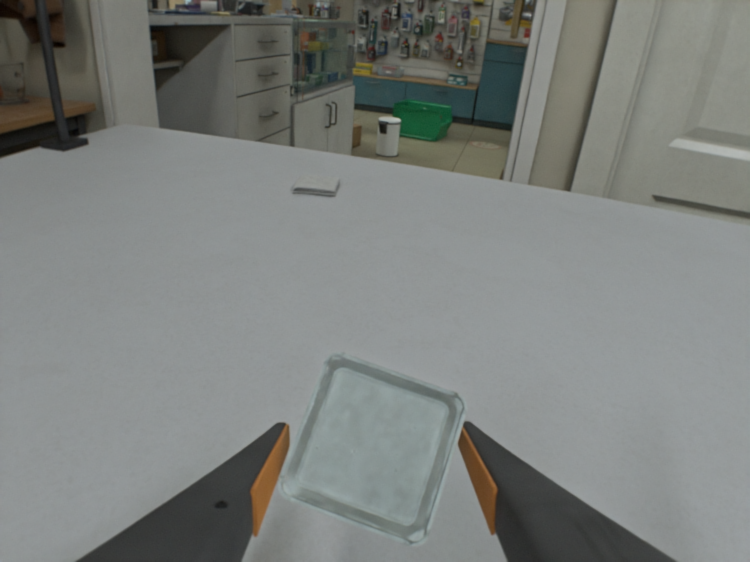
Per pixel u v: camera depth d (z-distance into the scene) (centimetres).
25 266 46.7
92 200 63.2
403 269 52.6
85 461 27.6
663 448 32.1
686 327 46.4
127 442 29.2
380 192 74.3
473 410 34.3
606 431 33.3
